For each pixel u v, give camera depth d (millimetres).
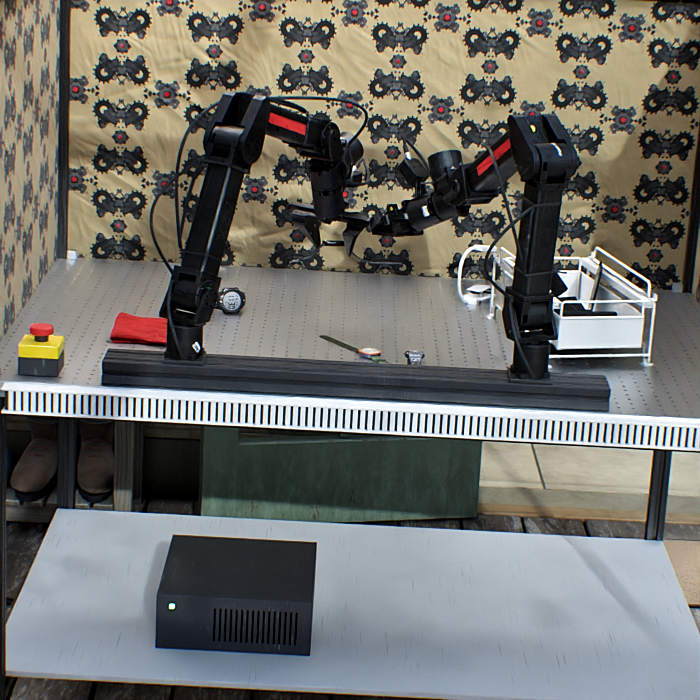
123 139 3969
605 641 3642
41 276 3825
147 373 3198
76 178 3993
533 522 4869
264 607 3479
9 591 4271
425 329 3642
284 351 3445
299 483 4703
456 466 4797
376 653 3535
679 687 3468
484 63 3920
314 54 3917
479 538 4119
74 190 4000
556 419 3164
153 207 3209
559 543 4117
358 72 3927
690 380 3411
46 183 3824
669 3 3883
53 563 3858
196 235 3196
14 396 3163
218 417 3168
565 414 3187
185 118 3956
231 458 4639
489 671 3488
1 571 3291
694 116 3949
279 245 4031
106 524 4077
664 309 3892
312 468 4700
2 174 3332
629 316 3453
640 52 3912
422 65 3922
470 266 4042
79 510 4147
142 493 4889
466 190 3307
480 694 3395
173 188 3998
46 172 3816
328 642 3569
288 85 3935
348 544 4044
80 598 3699
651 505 4144
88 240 4030
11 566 4407
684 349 3607
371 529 4135
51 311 3618
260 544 3732
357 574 3890
